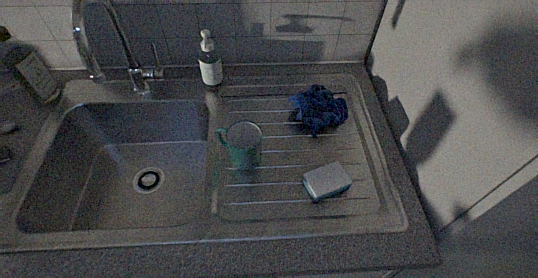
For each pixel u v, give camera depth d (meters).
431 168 0.634
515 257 0.741
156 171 0.889
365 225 0.618
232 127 0.669
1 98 0.832
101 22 0.801
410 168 0.720
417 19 0.667
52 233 0.598
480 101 0.492
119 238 0.594
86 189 0.850
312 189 0.639
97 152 0.927
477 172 0.504
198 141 0.960
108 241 0.589
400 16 0.741
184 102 0.841
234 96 0.855
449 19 0.561
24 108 0.810
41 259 0.570
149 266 0.565
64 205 0.770
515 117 0.427
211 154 0.723
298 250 0.587
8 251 0.575
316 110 0.815
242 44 0.880
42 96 0.791
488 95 0.475
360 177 0.696
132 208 0.816
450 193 0.575
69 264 0.565
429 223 0.649
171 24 0.817
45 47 0.850
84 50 0.548
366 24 0.851
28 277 0.550
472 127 0.512
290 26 0.843
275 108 0.829
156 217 0.802
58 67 0.906
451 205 0.574
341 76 0.907
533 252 0.713
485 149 0.485
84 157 0.868
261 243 0.595
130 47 0.745
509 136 0.438
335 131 0.781
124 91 0.853
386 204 0.648
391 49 0.795
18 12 0.767
